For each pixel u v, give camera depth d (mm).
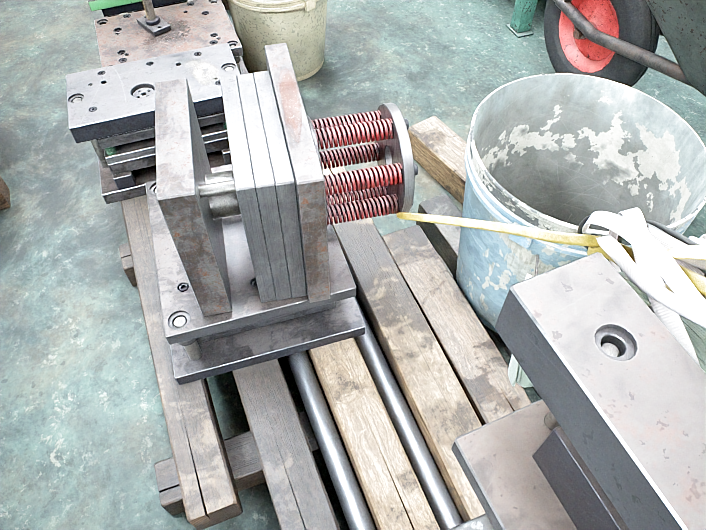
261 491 966
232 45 1261
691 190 861
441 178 1396
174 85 774
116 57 1219
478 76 1695
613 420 289
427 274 1094
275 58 814
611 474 301
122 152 1112
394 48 1782
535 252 826
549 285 341
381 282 1063
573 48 1599
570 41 1599
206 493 830
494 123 983
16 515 936
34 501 951
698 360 354
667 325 354
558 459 363
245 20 1512
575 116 1013
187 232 699
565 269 349
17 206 1364
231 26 1295
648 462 276
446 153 1369
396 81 1676
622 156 1011
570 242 505
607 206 1083
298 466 856
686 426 287
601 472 310
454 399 923
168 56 1154
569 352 313
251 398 921
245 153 705
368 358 1009
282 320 974
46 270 1247
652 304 360
